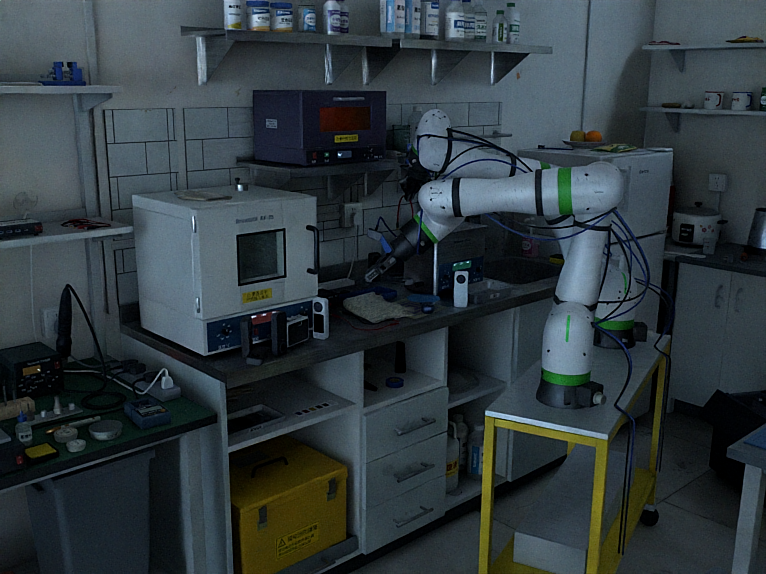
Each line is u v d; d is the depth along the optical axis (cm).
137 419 204.8
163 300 238.6
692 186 439.1
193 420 209.9
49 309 241.7
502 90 366.0
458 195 220.9
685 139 437.7
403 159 281.4
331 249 314.4
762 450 190.8
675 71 435.6
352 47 286.7
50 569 232.0
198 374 228.4
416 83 329.5
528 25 369.7
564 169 215.2
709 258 387.7
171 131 260.1
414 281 300.8
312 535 256.5
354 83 307.9
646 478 297.2
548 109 391.2
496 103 363.6
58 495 214.7
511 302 296.1
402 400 297.1
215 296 225.2
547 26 379.0
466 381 312.0
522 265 361.6
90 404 217.2
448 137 249.1
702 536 300.8
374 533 271.7
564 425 214.0
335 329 256.3
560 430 214.7
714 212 410.1
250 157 281.3
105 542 227.2
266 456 269.7
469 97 352.2
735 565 200.0
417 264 298.2
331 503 259.6
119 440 198.0
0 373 226.4
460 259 299.8
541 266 354.2
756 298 368.4
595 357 266.8
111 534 228.0
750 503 194.6
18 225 211.6
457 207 222.0
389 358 303.0
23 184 233.1
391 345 300.9
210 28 263.0
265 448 273.6
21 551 253.2
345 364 260.0
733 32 410.4
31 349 227.8
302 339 240.8
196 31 250.0
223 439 224.9
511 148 377.9
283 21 261.4
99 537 225.6
